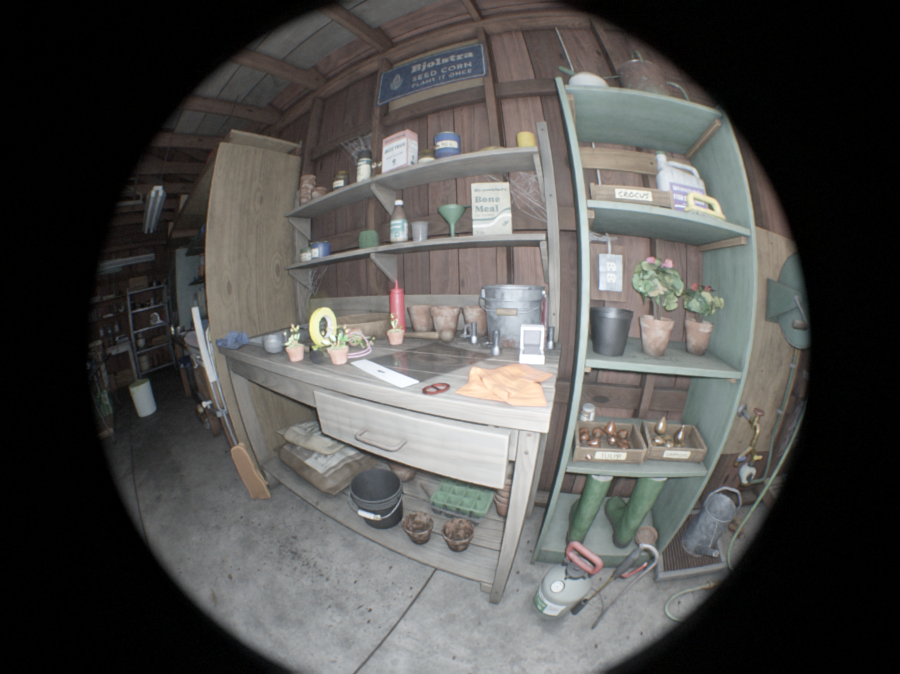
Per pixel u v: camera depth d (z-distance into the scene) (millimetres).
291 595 581
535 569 785
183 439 1406
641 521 631
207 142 1195
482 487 980
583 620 486
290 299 1461
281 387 773
